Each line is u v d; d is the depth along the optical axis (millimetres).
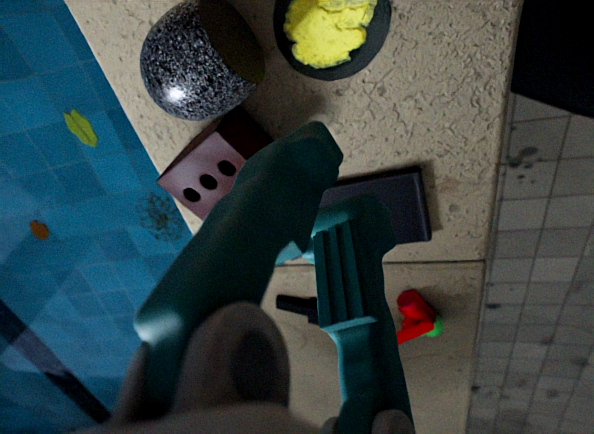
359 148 286
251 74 218
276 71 259
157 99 222
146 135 315
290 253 77
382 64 243
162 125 305
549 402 2051
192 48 195
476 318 394
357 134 278
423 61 238
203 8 197
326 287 103
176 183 277
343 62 246
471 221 312
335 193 305
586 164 1139
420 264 363
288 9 231
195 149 253
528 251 1397
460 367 460
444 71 239
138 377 51
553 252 1379
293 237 75
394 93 254
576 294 1496
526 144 1131
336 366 514
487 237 321
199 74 201
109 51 271
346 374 93
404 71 244
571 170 1159
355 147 286
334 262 105
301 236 77
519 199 1259
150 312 52
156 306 52
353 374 92
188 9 196
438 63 237
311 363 521
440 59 235
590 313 1552
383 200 301
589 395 1927
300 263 389
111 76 284
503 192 1253
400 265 368
